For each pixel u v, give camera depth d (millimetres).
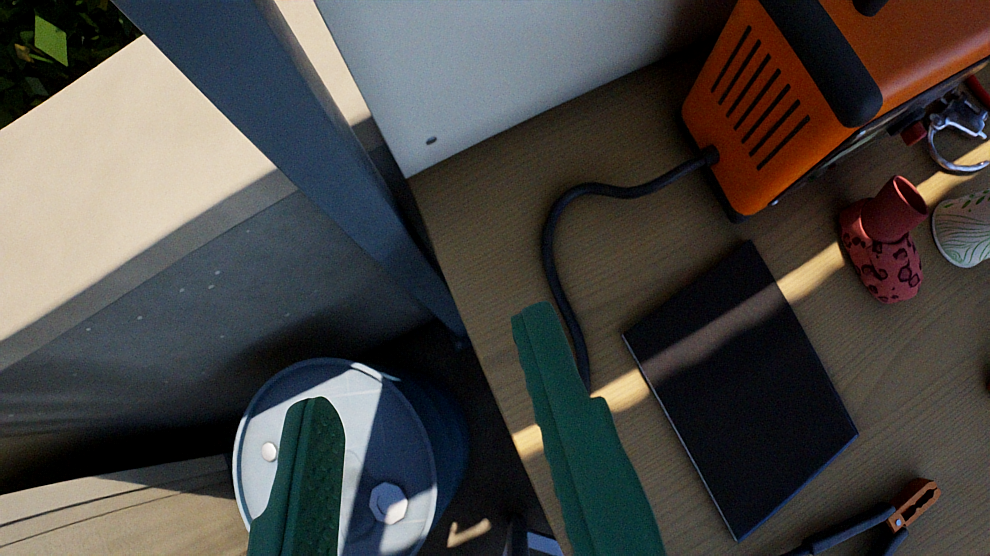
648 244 483
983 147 482
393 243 529
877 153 489
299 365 798
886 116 292
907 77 259
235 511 1110
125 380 684
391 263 582
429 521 729
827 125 289
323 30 451
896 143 491
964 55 265
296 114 275
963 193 471
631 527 70
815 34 268
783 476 411
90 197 431
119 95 459
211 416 1186
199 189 421
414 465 764
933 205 470
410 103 399
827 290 458
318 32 451
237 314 686
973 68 299
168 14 173
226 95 232
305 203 516
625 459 80
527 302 477
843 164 489
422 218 504
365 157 412
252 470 774
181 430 1172
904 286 410
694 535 415
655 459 435
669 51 518
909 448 413
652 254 480
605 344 463
